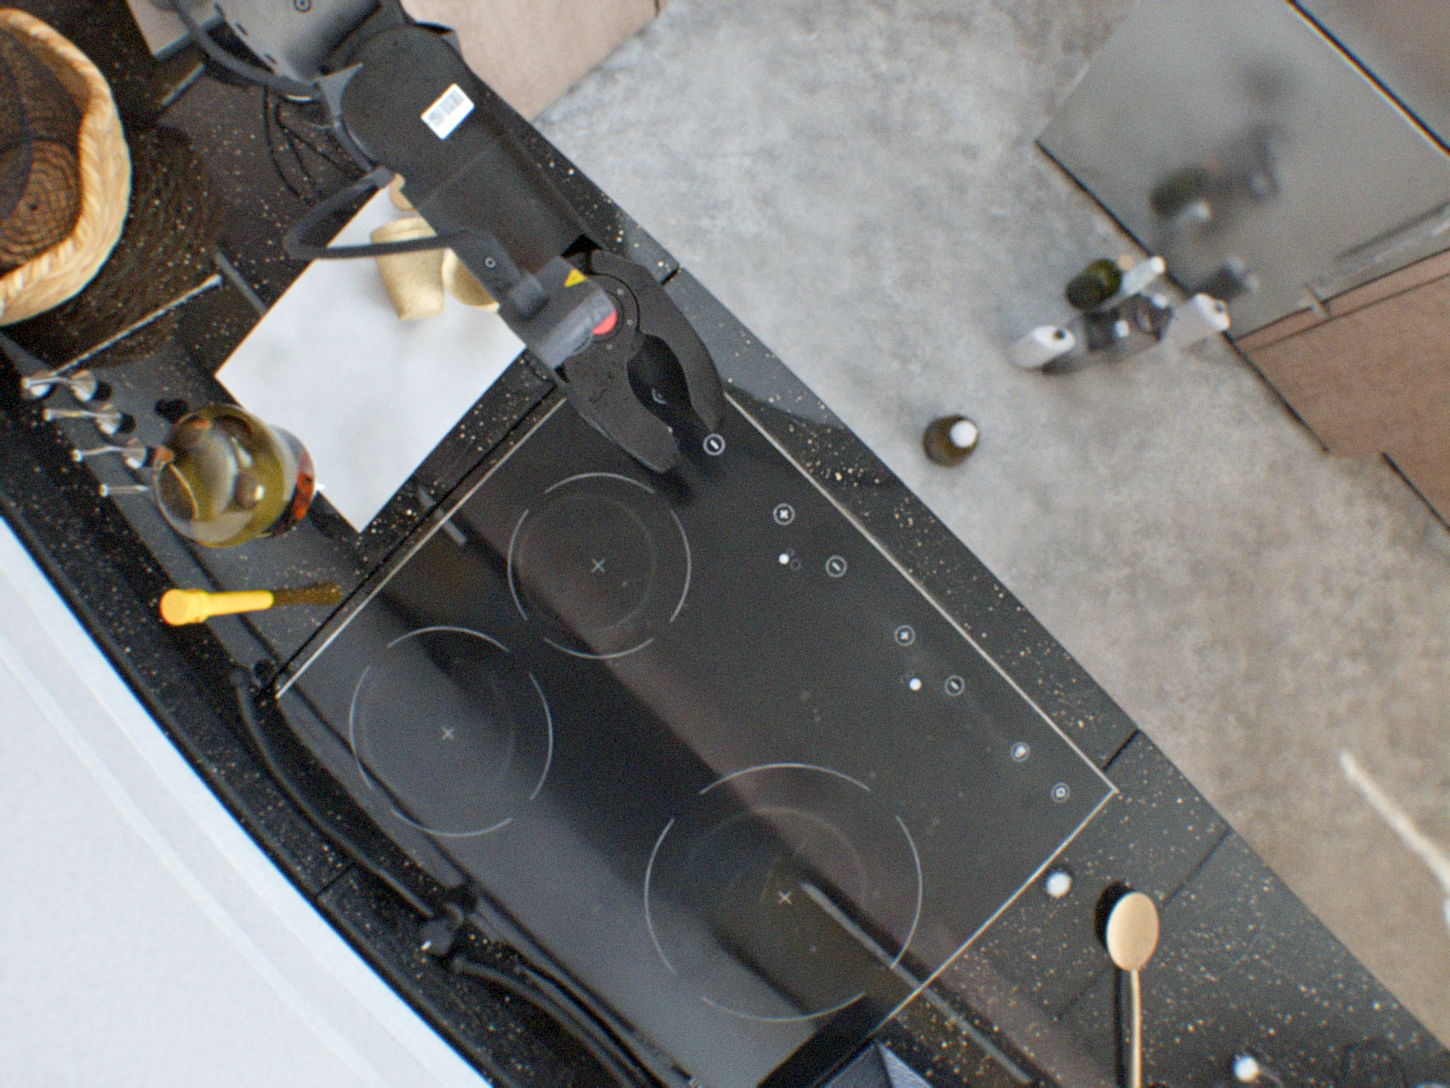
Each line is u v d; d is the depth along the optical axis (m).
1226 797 1.511
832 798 0.637
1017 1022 0.623
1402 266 1.077
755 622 0.651
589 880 0.630
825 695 0.645
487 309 0.636
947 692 0.645
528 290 0.309
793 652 0.649
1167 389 1.591
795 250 1.614
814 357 1.593
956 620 0.655
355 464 0.666
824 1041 0.617
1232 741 1.522
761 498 0.660
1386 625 1.543
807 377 1.589
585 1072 0.618
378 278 0.682
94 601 0.595
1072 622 1.546
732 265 1.610
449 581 0.653
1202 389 1.592
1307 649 1.540
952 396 1.587
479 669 0.646
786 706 0.645
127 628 0.608
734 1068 0.614
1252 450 1.580
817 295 1.605
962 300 1.605
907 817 0.636
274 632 0.652
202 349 0.676
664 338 0.432
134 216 0.688
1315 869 1.495
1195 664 1.535
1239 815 1.506
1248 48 1.022
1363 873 1.494
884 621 0.651
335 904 0.565
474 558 0.655
